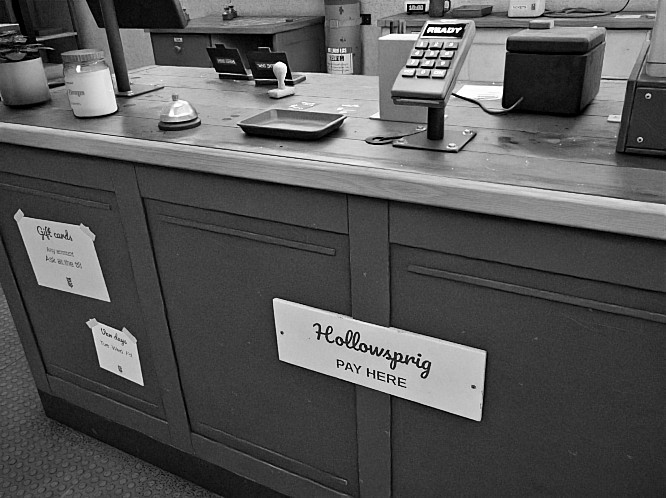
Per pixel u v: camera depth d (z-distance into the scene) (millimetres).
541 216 765
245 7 3863
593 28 1113
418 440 1075
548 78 1067
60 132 1165
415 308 954
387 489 1162
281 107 1265
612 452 889
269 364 1187
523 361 898
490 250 840
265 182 986
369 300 984
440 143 954
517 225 805
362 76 1543
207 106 1308
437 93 854
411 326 973
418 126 1033
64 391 1650
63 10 4656
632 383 827
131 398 1494
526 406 930
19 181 1339
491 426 980
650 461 865
